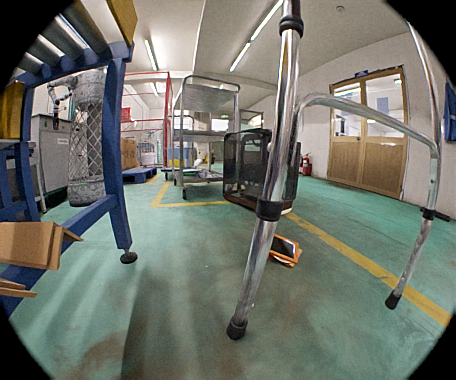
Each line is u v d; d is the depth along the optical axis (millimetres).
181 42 2029
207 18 1192
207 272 435
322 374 144
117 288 321
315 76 2664
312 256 507
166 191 1400
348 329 218
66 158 942
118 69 276
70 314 196
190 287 372
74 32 749
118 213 387
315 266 451
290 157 158
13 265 62
